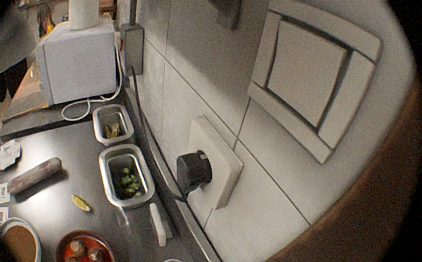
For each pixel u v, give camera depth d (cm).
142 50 44.9
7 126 53.9
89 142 57.2
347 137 9.7
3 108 181.2
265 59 13.4
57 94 64.7
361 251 7.2
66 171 47.3
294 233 14.5
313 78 10.3
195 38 23.2
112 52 66.8
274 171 16.1
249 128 18.1
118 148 48.9
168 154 41.8
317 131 11.3
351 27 7.1
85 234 33.7
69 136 57.5
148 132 49.8
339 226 9.0
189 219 33.9
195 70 24.8
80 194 43.3
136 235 38.7
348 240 8.3
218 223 27.3
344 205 8.8
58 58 57.1
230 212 23.8
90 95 72.6
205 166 22.4
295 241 12.6
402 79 5.7
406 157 5.2
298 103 11.8
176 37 27.8
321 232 10.3
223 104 21.0
